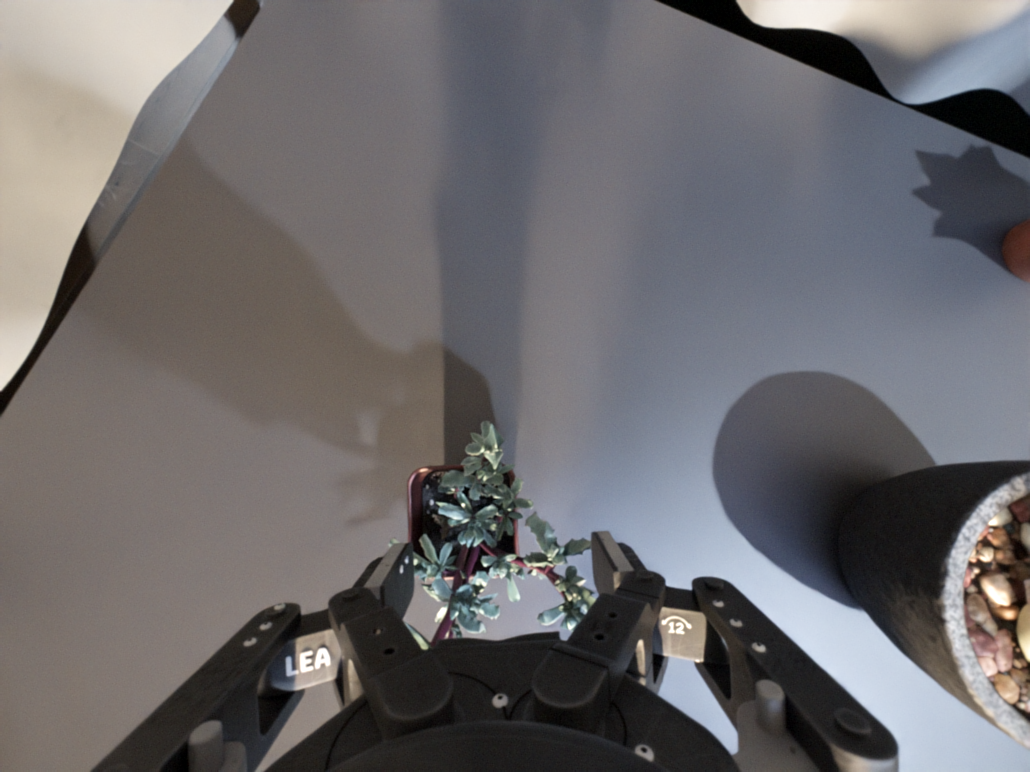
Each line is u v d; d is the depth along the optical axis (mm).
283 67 288
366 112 283
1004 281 258
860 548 208
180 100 1113
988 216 263
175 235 277
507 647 98
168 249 276
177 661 248
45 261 266
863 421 252
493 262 269
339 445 259
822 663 238
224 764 79
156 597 252
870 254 262
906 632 181
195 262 275
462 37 287
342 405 262
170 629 250
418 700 73
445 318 266
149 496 259
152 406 265
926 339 256
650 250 267
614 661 83
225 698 86
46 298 271
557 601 245
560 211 271
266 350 267
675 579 245
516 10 288
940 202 265
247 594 251
